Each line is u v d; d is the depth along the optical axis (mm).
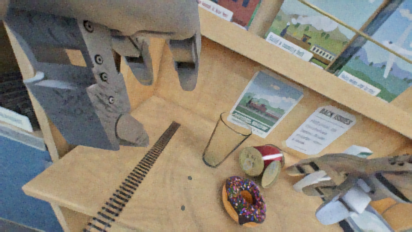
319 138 557
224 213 280
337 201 198
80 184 223
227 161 412
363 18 321
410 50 346
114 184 243
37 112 206
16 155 282
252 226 261
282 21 342
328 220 196
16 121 230
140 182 261
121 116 67
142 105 470
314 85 377
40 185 203
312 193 311
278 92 484
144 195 248
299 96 481
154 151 332
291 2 323
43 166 290
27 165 298
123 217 211
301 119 526
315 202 421
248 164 396
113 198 222
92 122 55
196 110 571
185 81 149
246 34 338
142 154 315
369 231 365
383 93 400
